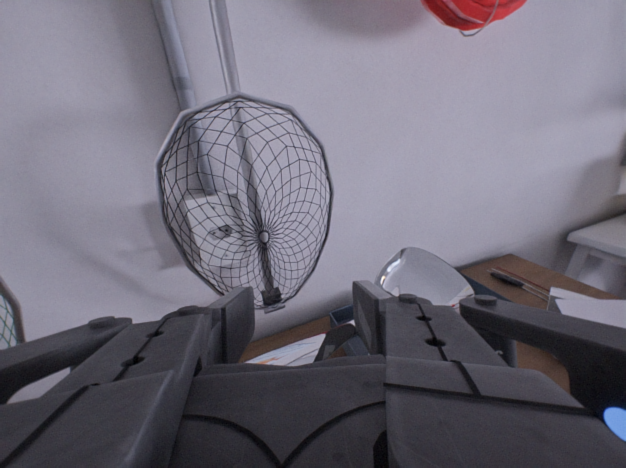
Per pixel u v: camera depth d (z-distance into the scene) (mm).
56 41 267
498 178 616
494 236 702
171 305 425
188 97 311
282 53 348
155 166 264
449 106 483
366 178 474
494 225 682
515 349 56
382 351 73
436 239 615
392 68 413
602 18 545
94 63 283
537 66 528
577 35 537
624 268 1203
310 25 347
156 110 320
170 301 422
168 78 312
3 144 281
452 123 501
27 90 272
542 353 420
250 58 336
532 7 469
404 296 66
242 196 401
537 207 727
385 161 476
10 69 262
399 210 535
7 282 329
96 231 345
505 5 347
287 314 528
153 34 292
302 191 436
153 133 327
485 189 613
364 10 366
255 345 484
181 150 346
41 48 265
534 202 712
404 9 386
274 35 336
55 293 354
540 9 477
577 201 800
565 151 676
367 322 84
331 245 503
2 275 324
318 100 389
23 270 331
